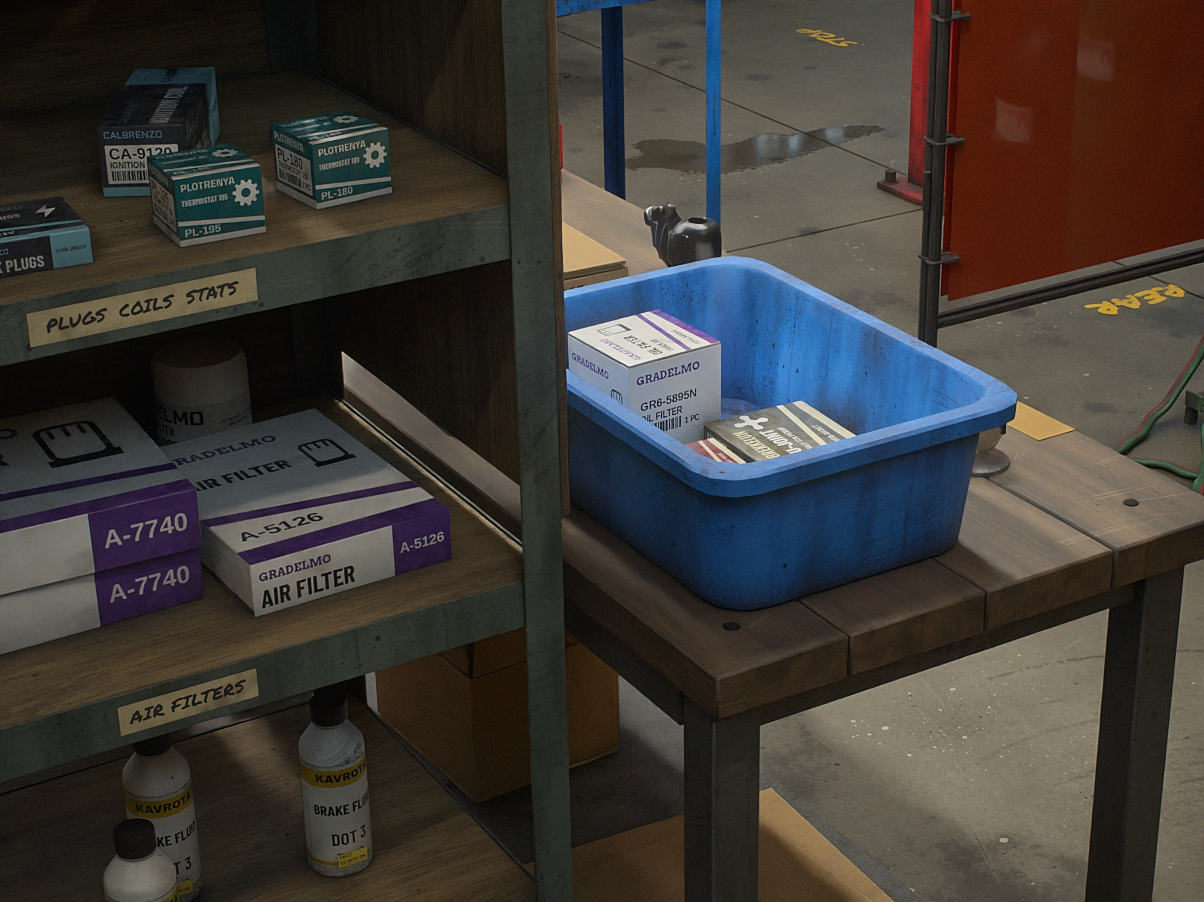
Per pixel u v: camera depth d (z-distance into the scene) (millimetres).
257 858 2214
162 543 1887
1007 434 2266
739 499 1876
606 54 4841
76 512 1846
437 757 2928
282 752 2389
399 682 2972
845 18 7363
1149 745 2221
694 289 2290
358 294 2237
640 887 2658
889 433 1908
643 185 5809
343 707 2127
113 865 1946
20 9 2058
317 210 1813
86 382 2221
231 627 1893
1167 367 4643
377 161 1830
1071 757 3310
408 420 2327
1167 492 2138
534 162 1809
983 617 1978
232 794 2318
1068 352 4727
